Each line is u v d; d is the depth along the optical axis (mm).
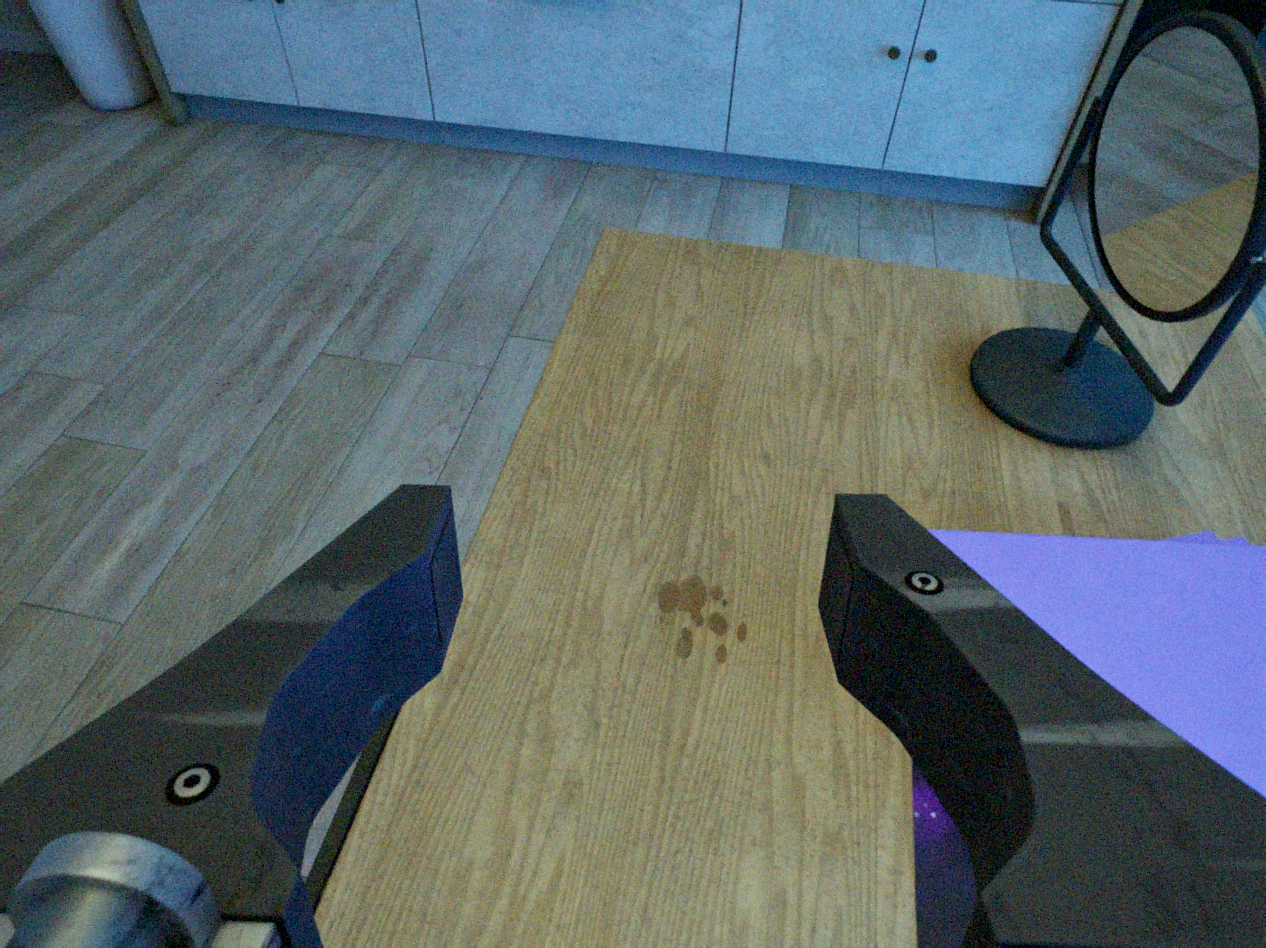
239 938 78
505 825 467
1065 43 2000
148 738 97
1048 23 1978
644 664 537
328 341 1938
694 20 2140
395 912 437
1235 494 642
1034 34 2000
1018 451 671
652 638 550
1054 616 510
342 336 1951
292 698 107
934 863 455
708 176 2486
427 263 2160
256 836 86
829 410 703
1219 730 461
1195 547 548
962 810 114
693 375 732
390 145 2602
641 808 474
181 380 1840
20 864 83
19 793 90
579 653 542
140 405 1784
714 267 846
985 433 685
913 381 729
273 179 2451
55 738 1275
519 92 2377
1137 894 81
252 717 100
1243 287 511
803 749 499
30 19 2983
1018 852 85
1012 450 672
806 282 830
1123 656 492
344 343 1933
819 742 502
